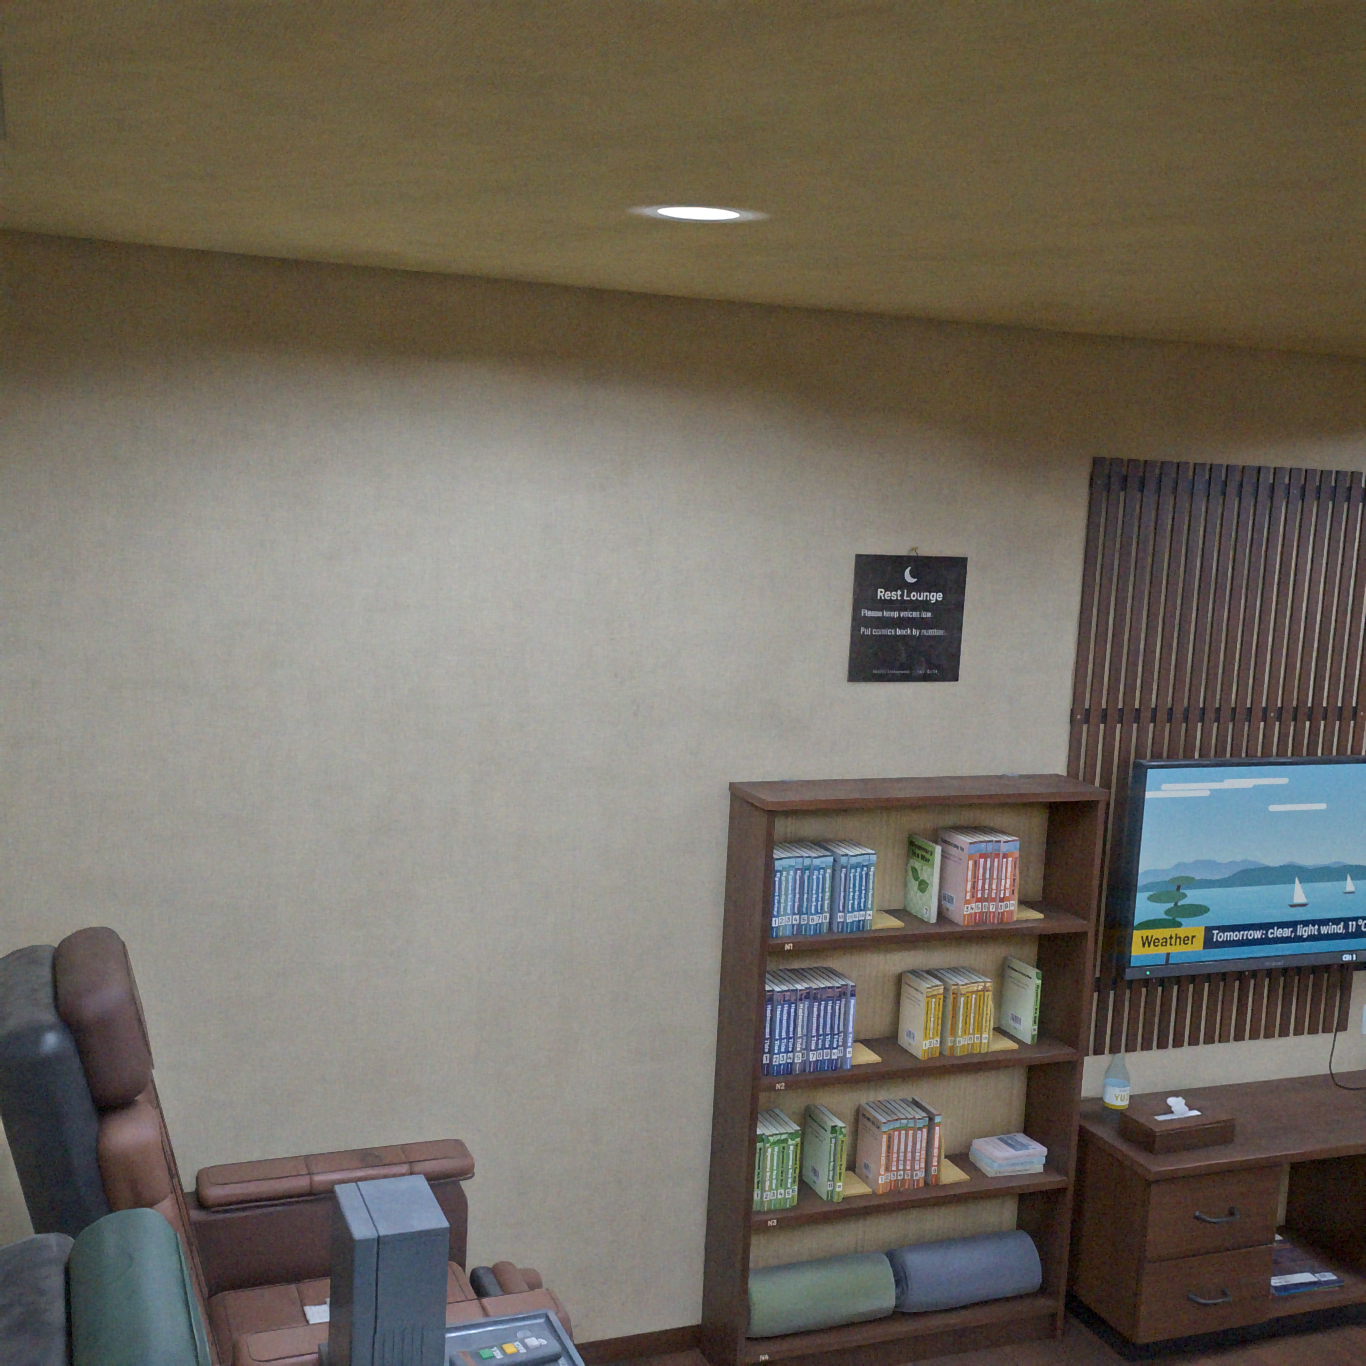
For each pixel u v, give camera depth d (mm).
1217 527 4136
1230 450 4117
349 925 3448
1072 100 1565
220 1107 3403
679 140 1845
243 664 3290
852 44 1400
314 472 3288
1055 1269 4020
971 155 1848
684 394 3557
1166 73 1449
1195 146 1747
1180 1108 3984
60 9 1433
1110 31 1325
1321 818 4265
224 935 3354
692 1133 3825
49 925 3225
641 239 2666
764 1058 3652
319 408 3274
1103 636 4045
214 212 2627
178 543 3211
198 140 2010
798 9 1304
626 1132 3761
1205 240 2390
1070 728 4058
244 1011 3392
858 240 2553
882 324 3709
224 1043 3386
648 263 2977
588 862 3630
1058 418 3917
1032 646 3983
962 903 3790
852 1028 3715
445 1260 2393
